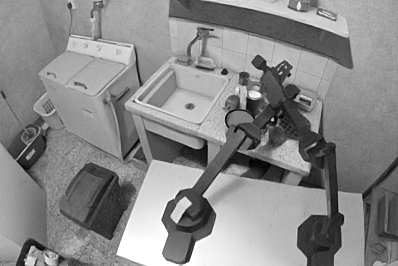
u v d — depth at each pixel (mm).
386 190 1520
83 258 1493
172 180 1044
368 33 939
